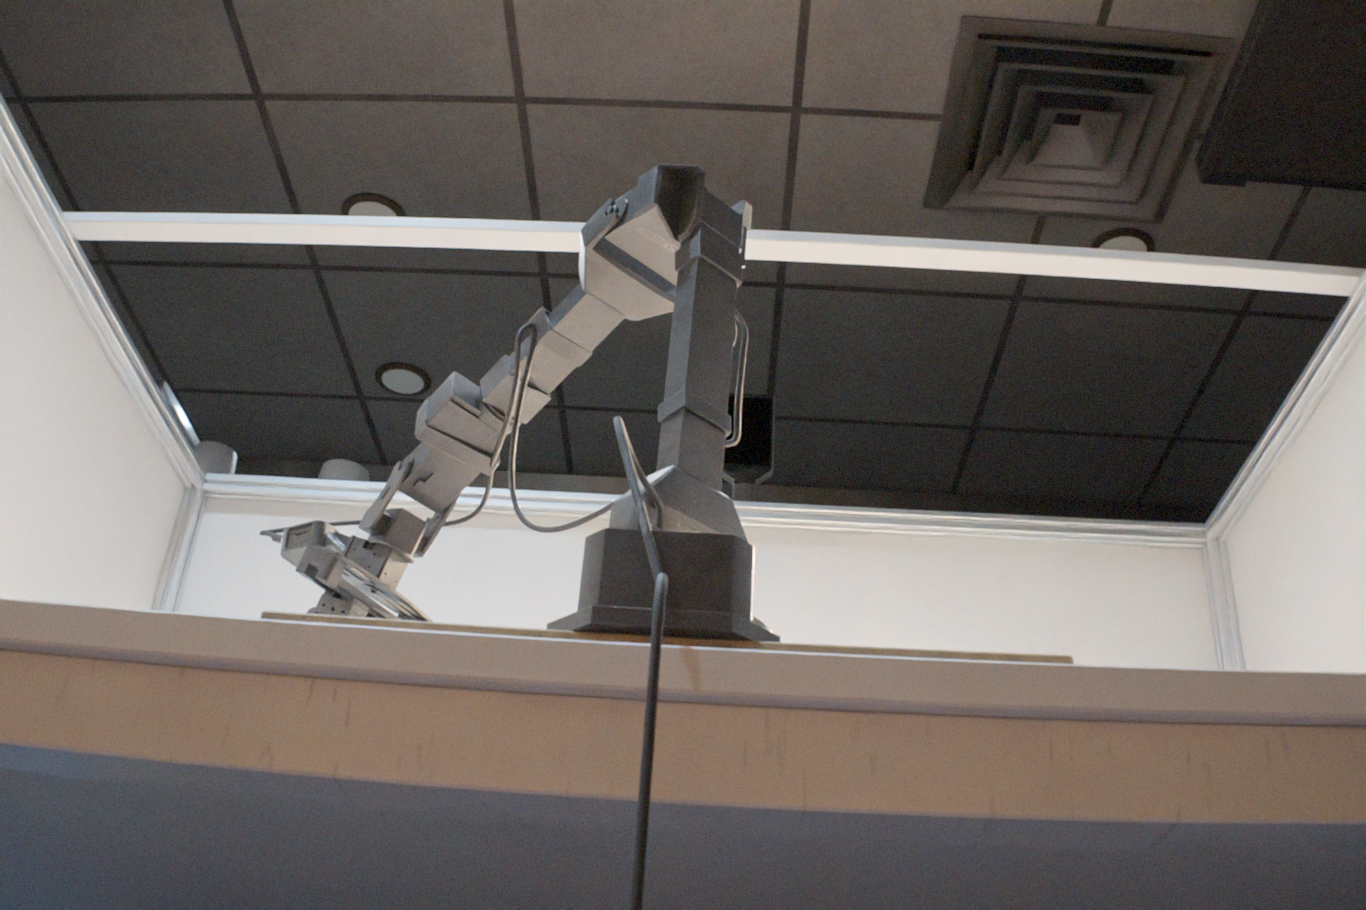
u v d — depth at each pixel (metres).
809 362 3.671
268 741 0.578
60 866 1.013
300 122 3.005
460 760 0.573
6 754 0.593
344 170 3.136
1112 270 1.515
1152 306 3.350
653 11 2.675
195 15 2.739
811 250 1.529
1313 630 1.634
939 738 0.574
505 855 0.838
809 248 1.526
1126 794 0.558
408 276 3.467
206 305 3.627
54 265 1.592
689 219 0.957
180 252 3.434
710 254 0.942
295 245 3.385
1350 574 1.538
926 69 2.752
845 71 2.775
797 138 2.954
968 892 0.848
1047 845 0.588
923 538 2.019
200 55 2.838
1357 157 2.775
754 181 3.082
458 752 0.575
